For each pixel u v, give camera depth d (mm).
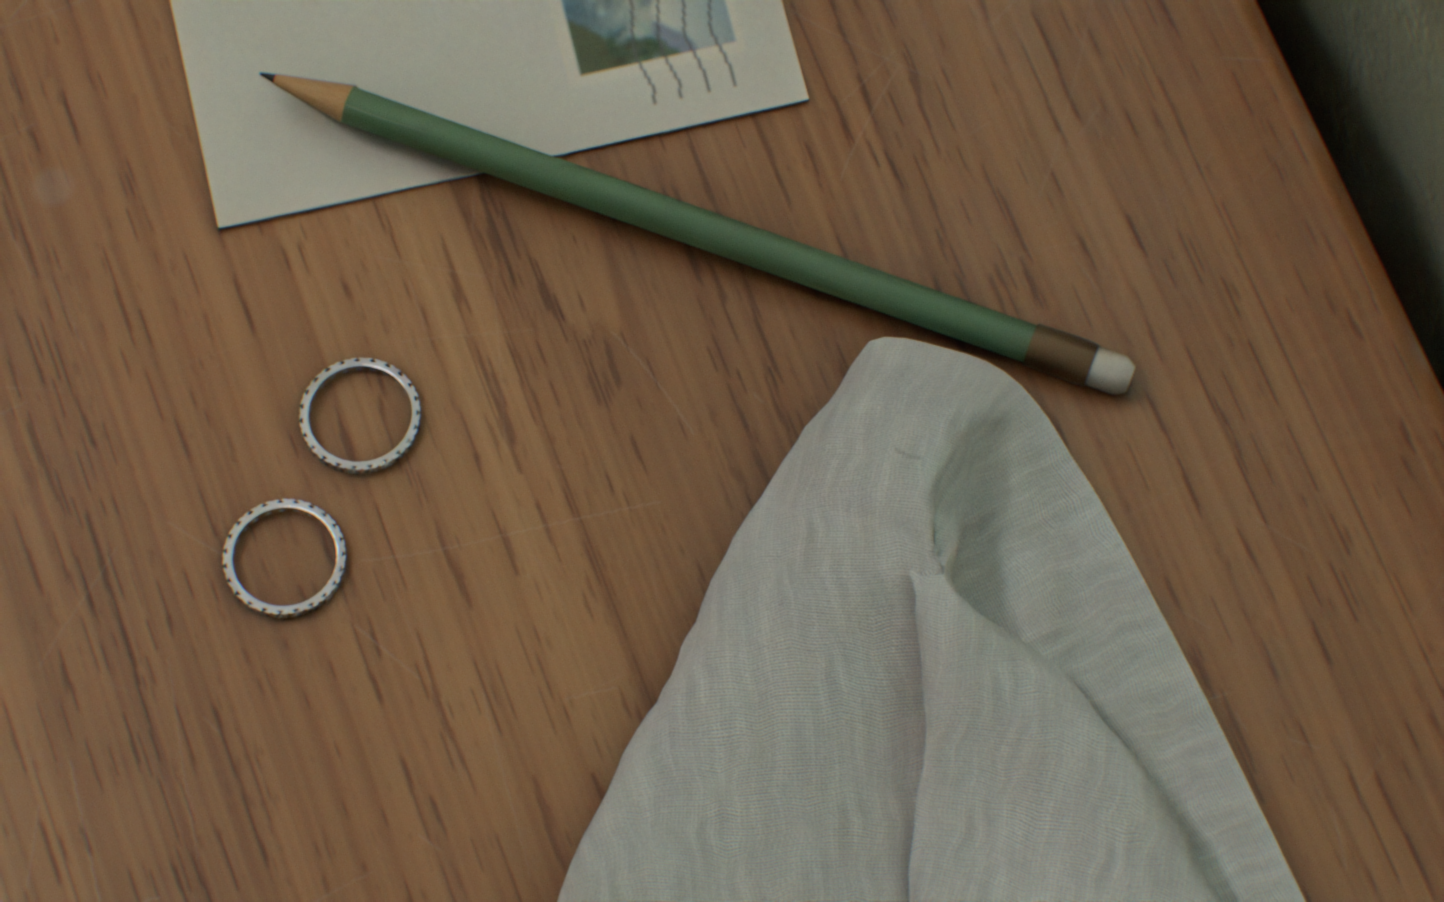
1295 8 748
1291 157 668
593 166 669
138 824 627
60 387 655
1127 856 610
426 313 659
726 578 630
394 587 641
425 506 646
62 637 638
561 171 659
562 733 632
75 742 632
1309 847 624
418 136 662
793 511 630
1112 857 610
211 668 636
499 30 677
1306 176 667
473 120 671
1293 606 639
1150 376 654
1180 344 656
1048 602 637
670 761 618
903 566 621
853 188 667
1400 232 732
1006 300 659
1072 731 615
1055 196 666
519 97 672
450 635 638
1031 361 649
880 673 625
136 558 643
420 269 662
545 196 667
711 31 676
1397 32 694
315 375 655
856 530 623
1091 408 652
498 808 627
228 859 625
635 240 664
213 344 657
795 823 619
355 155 668
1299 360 655
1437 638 637
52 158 670
